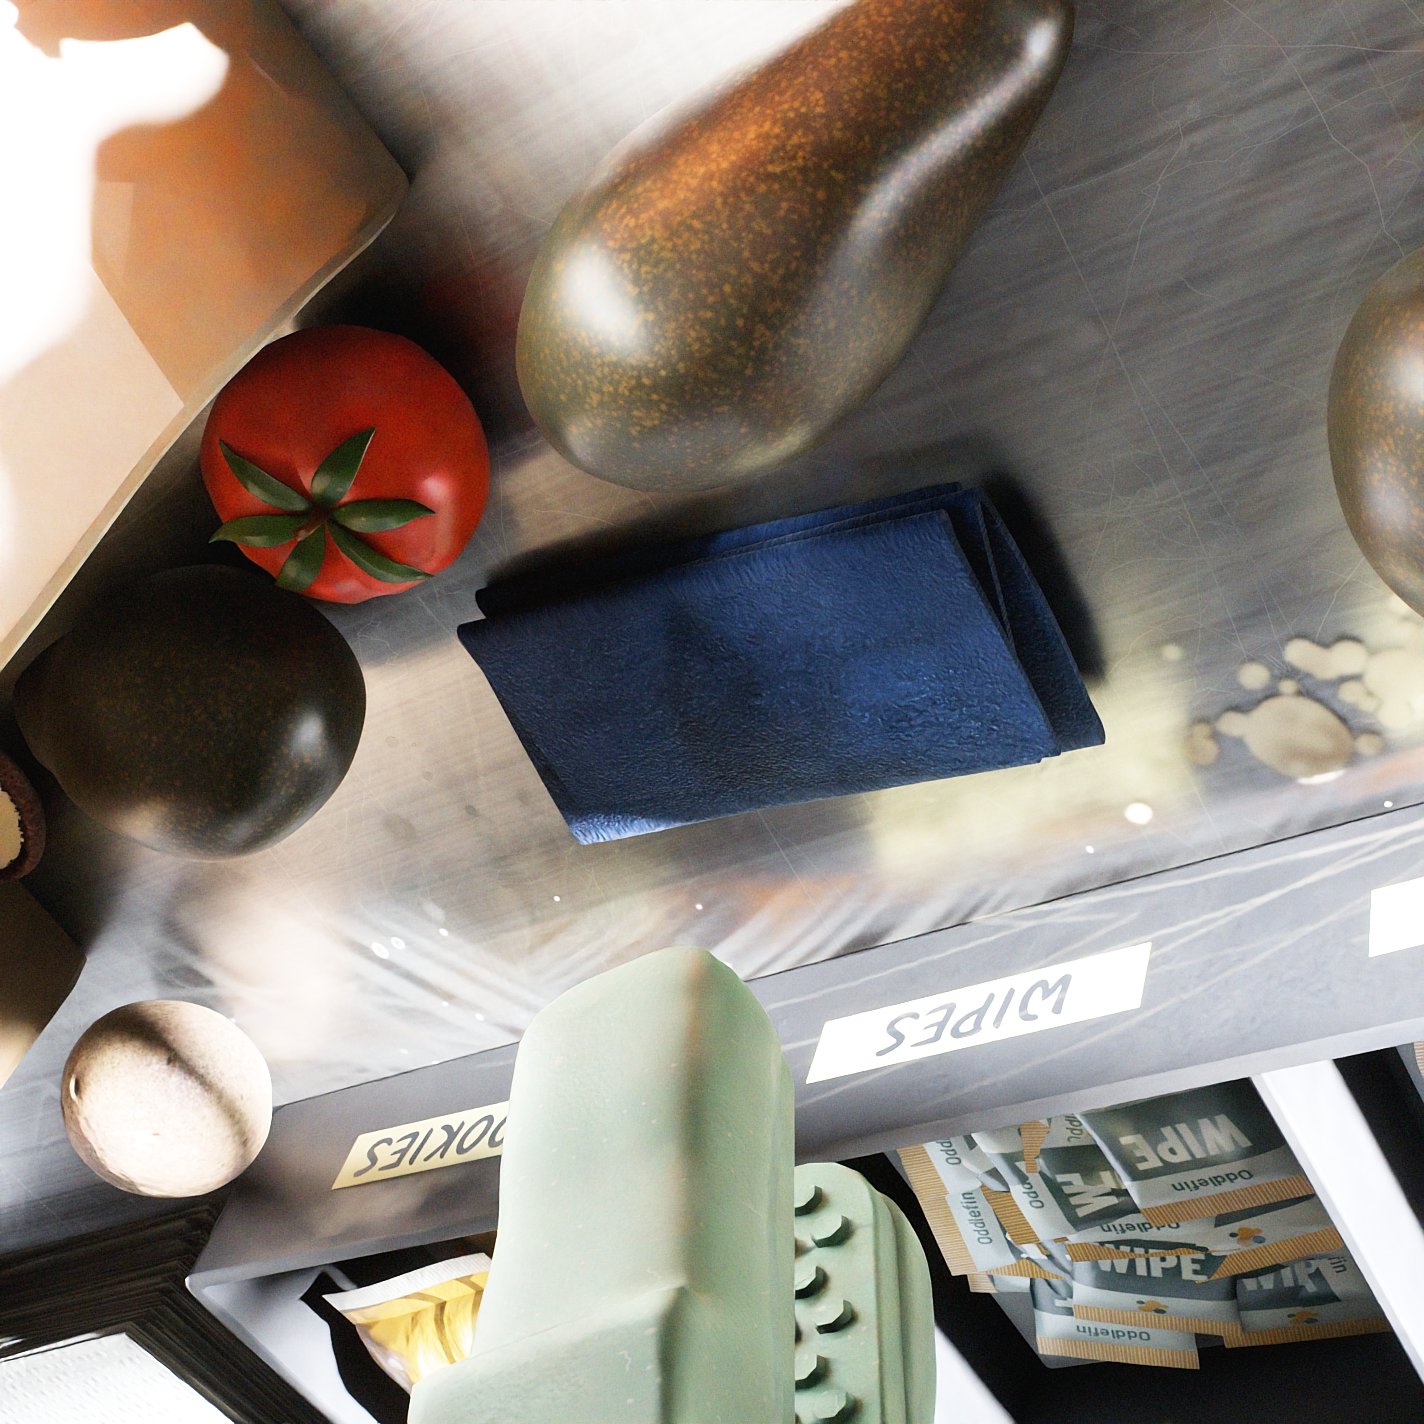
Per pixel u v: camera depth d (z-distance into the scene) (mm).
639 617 425
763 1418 112
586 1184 126
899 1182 553
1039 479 403
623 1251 119
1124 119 345
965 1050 457
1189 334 372
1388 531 322
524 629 437
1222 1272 513
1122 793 455
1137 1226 505
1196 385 379
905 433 403
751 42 351
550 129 372
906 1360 141
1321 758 433
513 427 424
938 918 497
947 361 389
